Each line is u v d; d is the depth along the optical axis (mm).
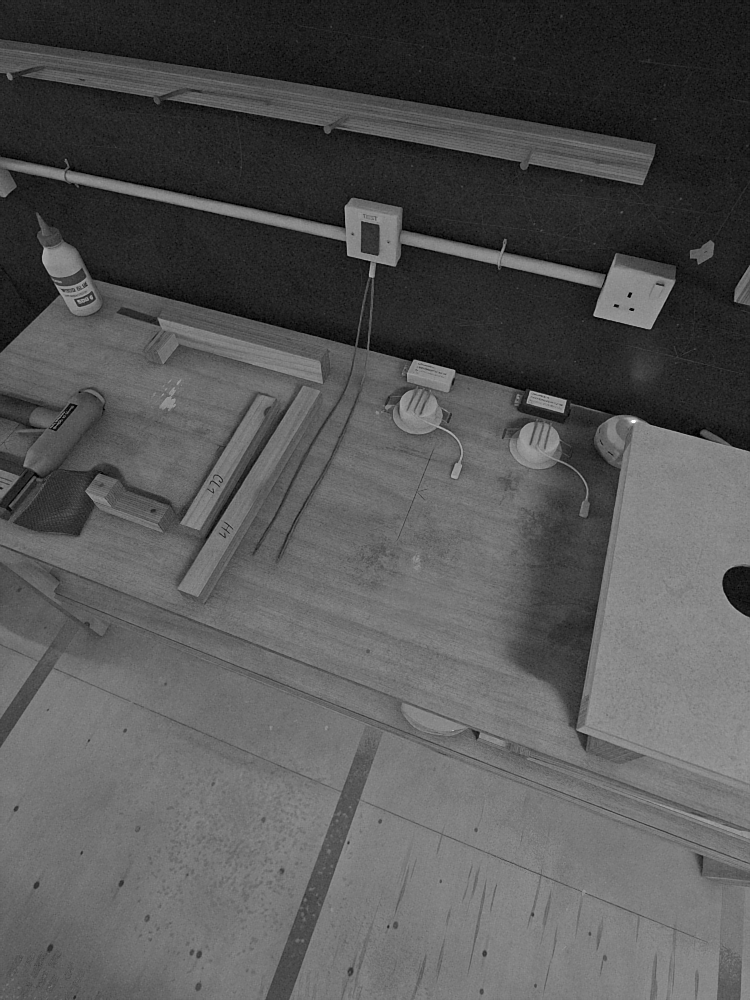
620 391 976
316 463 943
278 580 829
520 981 1170
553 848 1301
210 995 1159
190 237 1038
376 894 1255
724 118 613
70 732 1439
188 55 765
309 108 737
